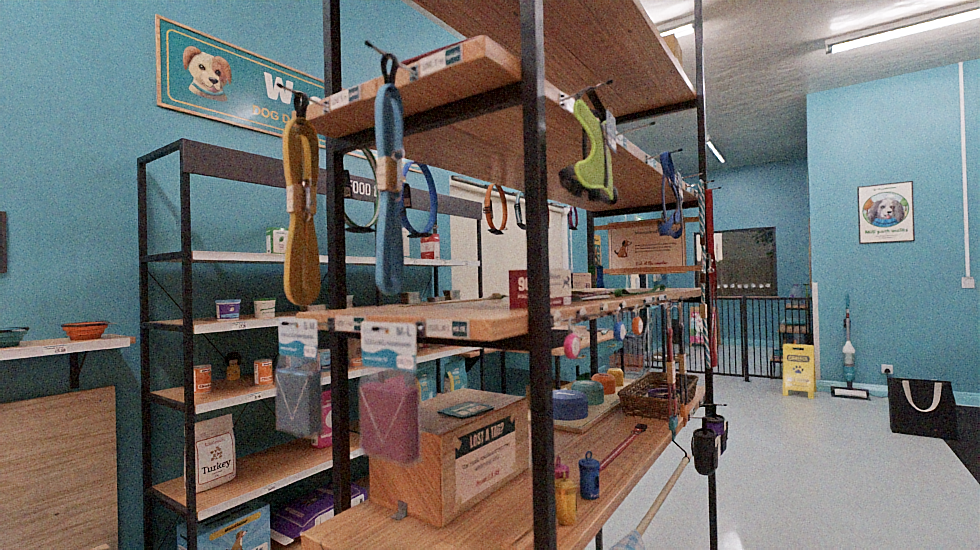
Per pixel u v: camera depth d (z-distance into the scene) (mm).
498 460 963
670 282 9384
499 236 4408
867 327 4960
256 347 2388
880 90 4885
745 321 5751
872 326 4936
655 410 1391
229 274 2286
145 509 1933
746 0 3424
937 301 4645
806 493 2786
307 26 2683
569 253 5556
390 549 756
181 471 2090
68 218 1793
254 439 2367
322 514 2238
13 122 1675
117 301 1913
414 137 898
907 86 4762
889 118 4845
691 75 4683
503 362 3830
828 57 4366
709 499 1705
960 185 4545
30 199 1706
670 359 1062
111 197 1905
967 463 3151
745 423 4123
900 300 4805
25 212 1694
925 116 4686
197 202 2174
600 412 1445
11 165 1667
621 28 1224
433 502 827
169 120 2087
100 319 1865
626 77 1525
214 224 2234
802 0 3442
